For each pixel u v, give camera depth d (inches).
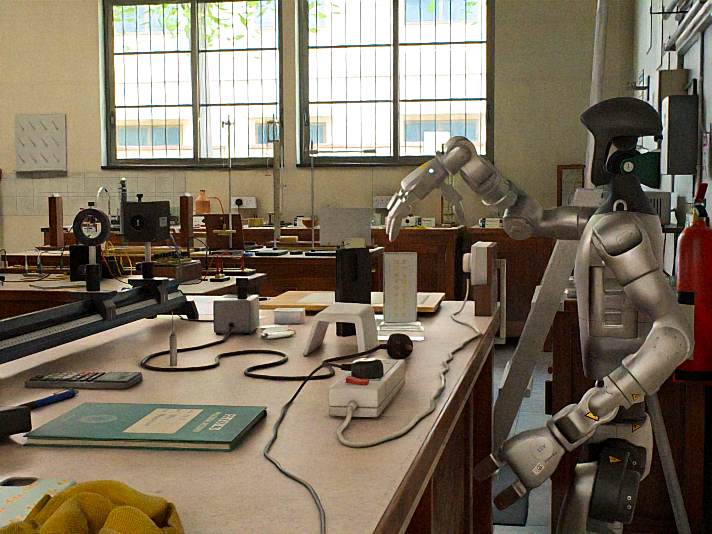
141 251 224.73
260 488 40.55
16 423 47.30
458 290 306.03
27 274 170.73
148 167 324.62
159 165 323.89
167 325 87.43
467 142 76.42
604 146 69.88
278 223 216.92
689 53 154.60
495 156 304.02
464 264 93.13
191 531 35.58
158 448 46.56
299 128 318.83
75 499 32.75
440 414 53.41
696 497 124.84
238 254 221.28
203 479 41.83
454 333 81.84
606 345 69.31
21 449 46.74
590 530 68.48
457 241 304.96
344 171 313.32
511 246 286.65
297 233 291.29
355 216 237.28
